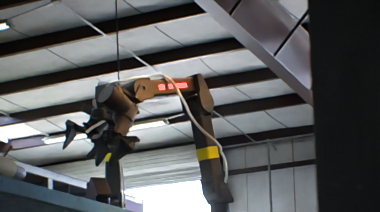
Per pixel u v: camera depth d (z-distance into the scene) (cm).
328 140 63.8
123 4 1338.1
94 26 1402.9
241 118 1757.5
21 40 1454.8
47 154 1956.9
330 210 62.9
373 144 62.5
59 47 1474.2
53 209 257.6
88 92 1645.8
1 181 234.1
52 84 1569.7
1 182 234.1
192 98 309.4
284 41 1268.2
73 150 1932.1
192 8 1338.5
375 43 63.6
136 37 1438.0
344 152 63.2
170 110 1727.5
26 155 1961.1
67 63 1533.4
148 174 1906.0
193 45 1473.6
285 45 1327.8
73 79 1553.8
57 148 1920.7
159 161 1855.4
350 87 63.8
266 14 1279.9
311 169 1794.2
